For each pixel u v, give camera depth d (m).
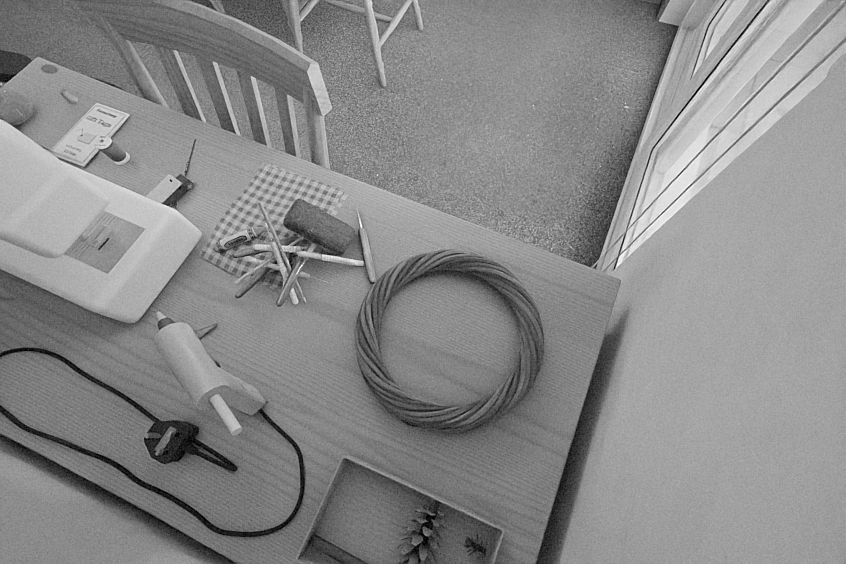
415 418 0.505
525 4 1.923
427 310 0.590
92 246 0.541
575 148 1.603
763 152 0.421
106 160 0.700
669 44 1.806
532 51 1.808
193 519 0.494
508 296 0.572
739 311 0.345
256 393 0.530
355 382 0.552
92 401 0.548
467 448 0.519
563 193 1.525
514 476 0.506
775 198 0.365
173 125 0.727
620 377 0.538
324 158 0.717
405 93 1.726
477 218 1.490
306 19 1.907
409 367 0.559
